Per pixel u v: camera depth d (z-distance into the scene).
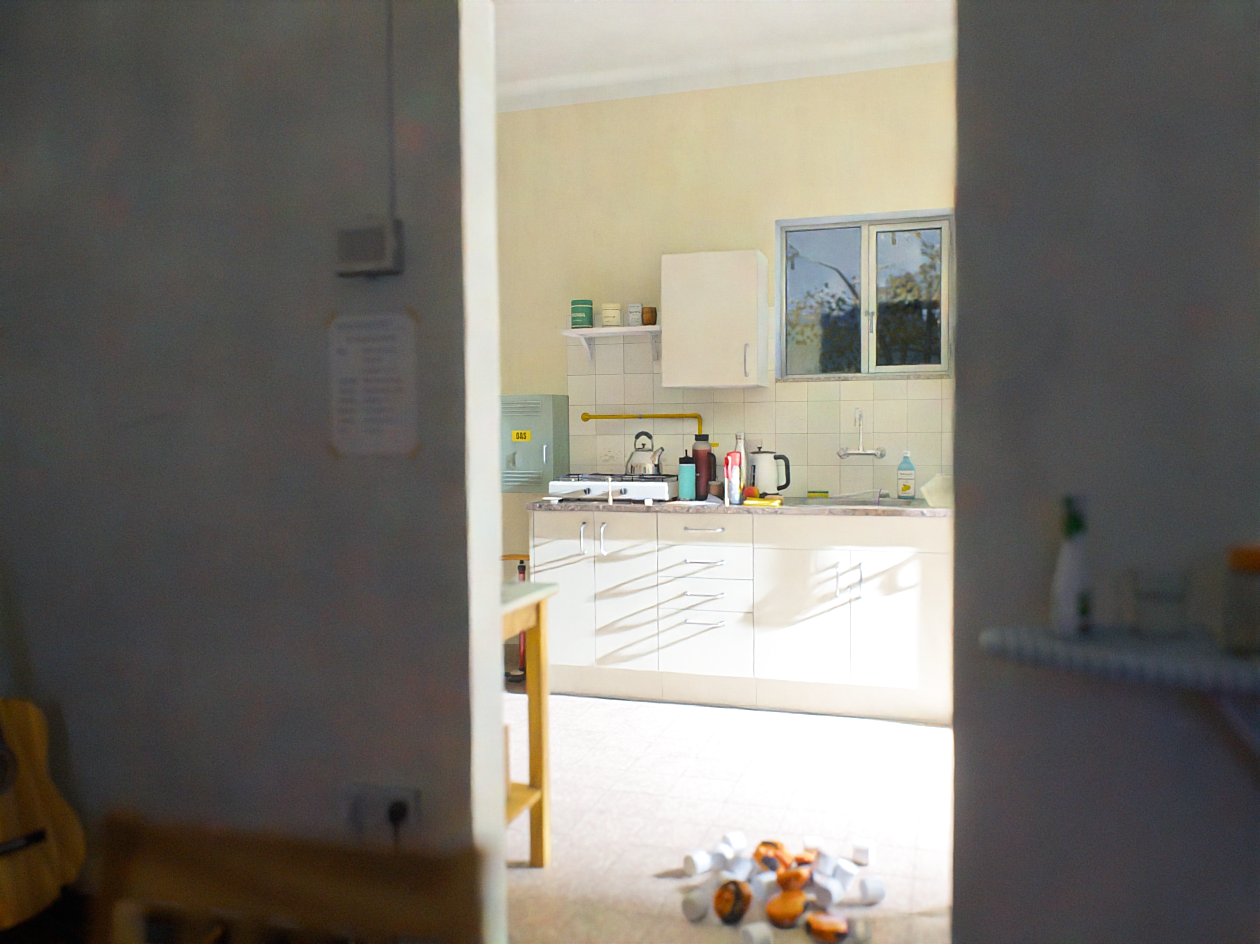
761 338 4.572
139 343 2.352
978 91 1.771
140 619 2.387
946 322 4.660
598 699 4.513
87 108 2.367
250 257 2.247
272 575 2.268
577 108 4.990
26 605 2.493
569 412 5.076
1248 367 1.663
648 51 4.656
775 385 4.755
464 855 0.794
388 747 2.196
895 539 4.062
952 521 1.817
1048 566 1.771
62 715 2.474
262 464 2.263
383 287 2.149
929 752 3.739
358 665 2.210
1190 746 1.715
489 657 2.205
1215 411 1.681
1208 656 1.428
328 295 2.191
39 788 2.283
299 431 2.229
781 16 4.273
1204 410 1.686
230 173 2.254
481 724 2.169
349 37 2.146
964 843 1.836
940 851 2.870
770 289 4.740
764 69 4.702
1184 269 1.685
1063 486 1.758
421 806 2.177
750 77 4.723
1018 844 1.807
